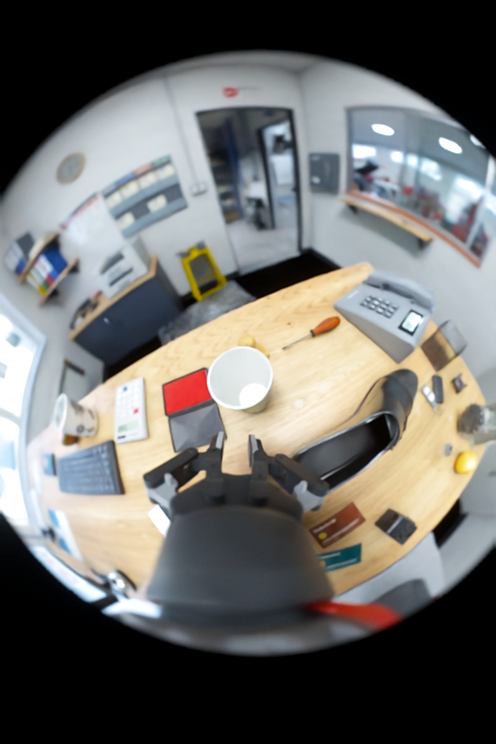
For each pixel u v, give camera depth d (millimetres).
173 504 63
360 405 249
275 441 251
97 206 637
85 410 266
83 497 179
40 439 265
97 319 1100
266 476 98
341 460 203
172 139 499
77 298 1117
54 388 715
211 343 366
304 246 2094
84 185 387
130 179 635
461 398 200
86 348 1204
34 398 476
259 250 2363
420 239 673
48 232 387
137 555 119
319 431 248
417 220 635
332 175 936
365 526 145
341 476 169
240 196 3006
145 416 292
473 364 629
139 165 573
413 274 964
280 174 7309
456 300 661
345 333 332
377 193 3550
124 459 249
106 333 1258
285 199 4427
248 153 1481
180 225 1261
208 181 1006
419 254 808
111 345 1387
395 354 268
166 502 68
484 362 514
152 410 303
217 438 163
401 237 875
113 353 1471
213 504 70
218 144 1674
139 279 1108
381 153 3381
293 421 264
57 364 846
